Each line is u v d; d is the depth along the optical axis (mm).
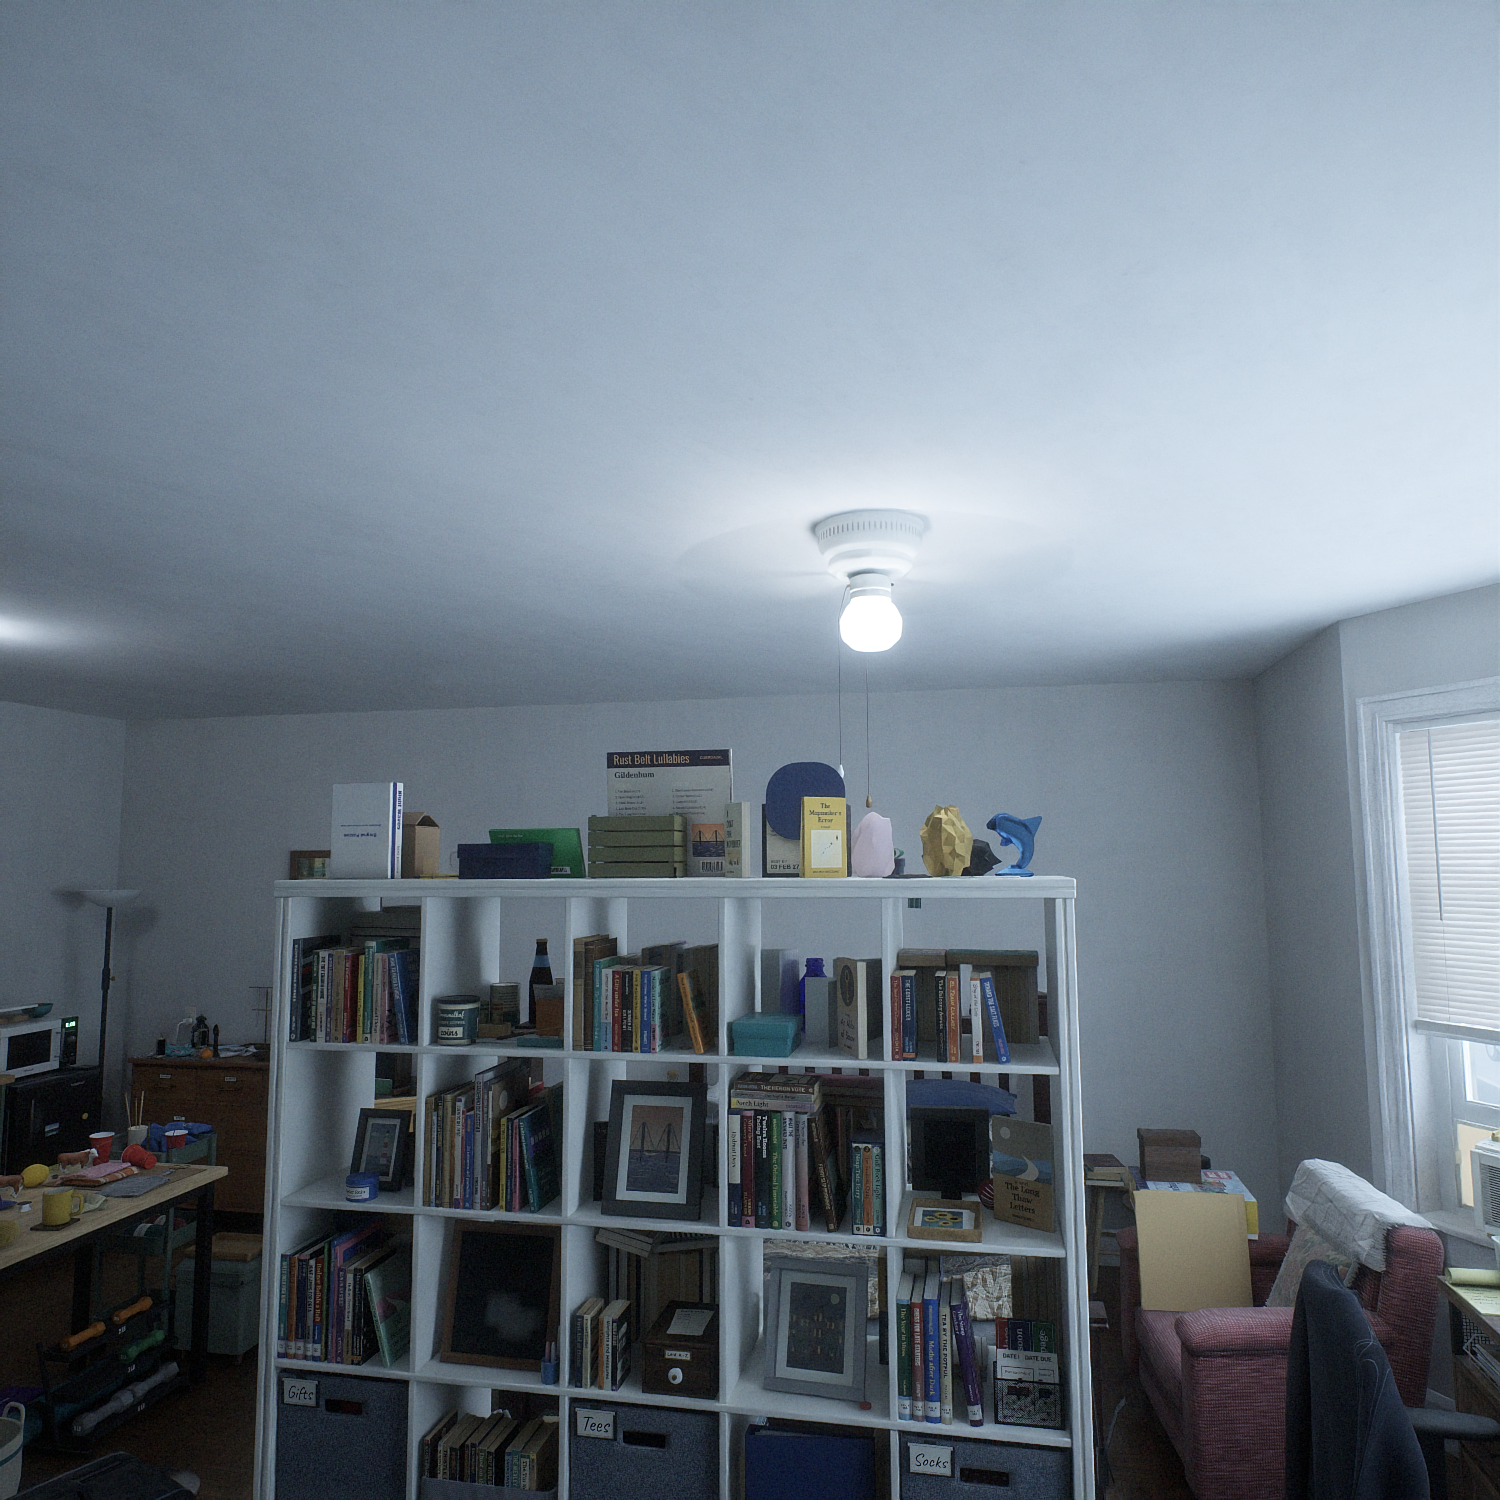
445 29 1088
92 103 1190
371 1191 2433
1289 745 4476
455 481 2377
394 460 2251
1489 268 1541
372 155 1280
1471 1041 3366
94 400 1951
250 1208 5326
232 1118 5390
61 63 1131
